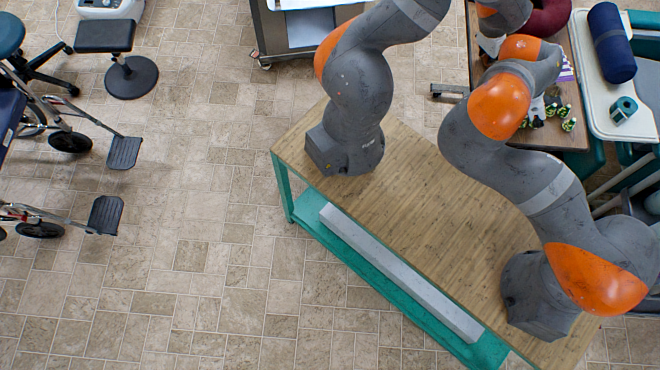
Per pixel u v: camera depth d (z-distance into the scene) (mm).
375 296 2020
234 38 2585
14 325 1945
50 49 2414
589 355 1930
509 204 1404
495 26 1292
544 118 1387
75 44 2108
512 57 1186
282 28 2190
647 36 1777
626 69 1517
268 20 2127
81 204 2173
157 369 1886
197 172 2248
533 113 1370
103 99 2411
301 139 1485
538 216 943
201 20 2636
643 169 1691
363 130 1213
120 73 2450
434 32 2623
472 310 1275
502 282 1293
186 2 2690
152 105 2400
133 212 2161
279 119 2376
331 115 1268
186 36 2587
